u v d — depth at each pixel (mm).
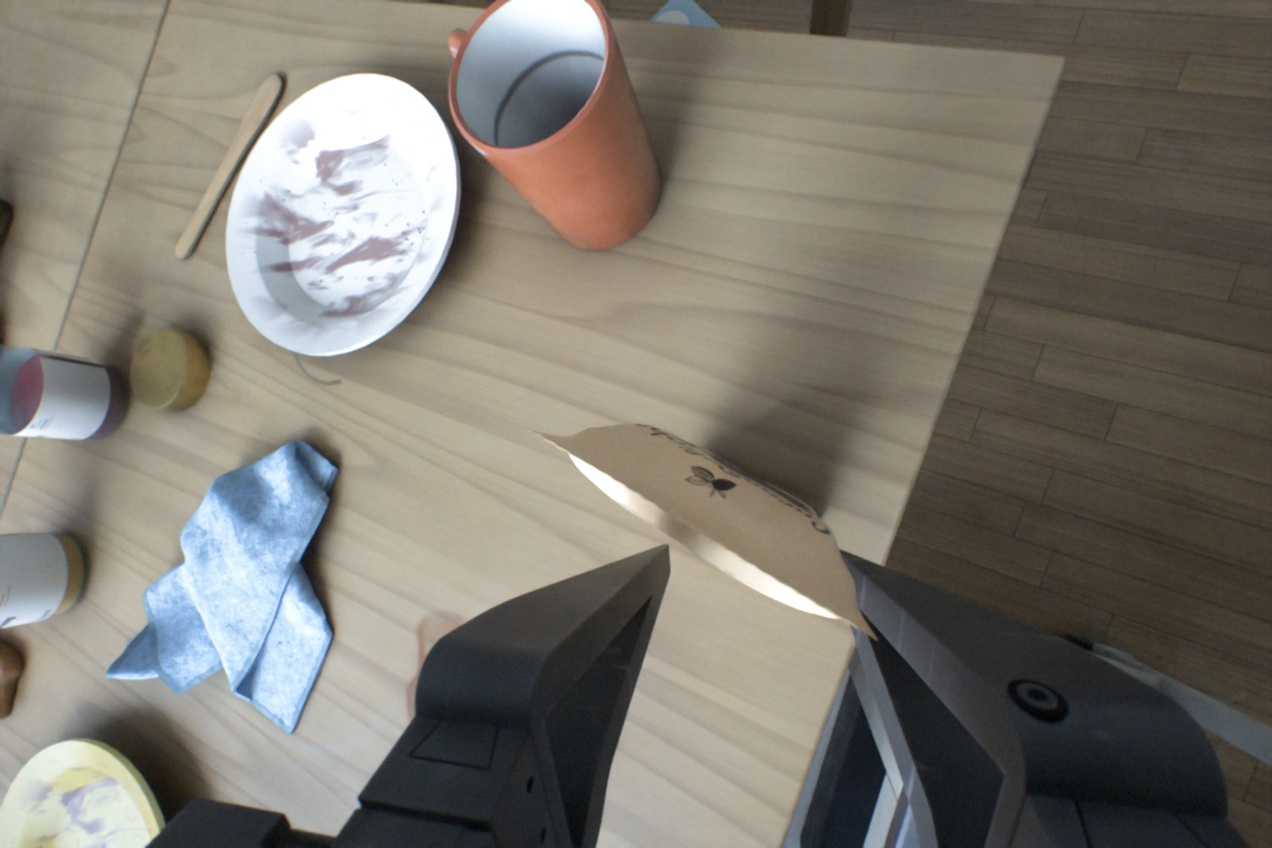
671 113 292
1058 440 852
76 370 376
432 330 327
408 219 334
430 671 74
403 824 60
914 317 247
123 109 436
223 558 322
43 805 375
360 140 349
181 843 61
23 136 476
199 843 60
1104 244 856
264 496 335
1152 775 53
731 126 281
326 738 325
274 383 362
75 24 467
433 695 73
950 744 89
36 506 427
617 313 291
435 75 343
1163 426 814
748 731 253
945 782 84
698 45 290
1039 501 853
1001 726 60
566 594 99
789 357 262
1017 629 78
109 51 449
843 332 256
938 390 241
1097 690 60
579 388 294
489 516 304
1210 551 785
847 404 252
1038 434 861
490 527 303
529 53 238
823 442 254
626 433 124
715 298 276
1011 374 879
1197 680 777
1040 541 848
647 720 268
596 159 221
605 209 255
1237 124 818
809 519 119
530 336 306
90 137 447
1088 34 888
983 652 71
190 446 381
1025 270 886
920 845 86
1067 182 879
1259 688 756
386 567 322
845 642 244
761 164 275
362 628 324
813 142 268
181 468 381
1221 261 810
